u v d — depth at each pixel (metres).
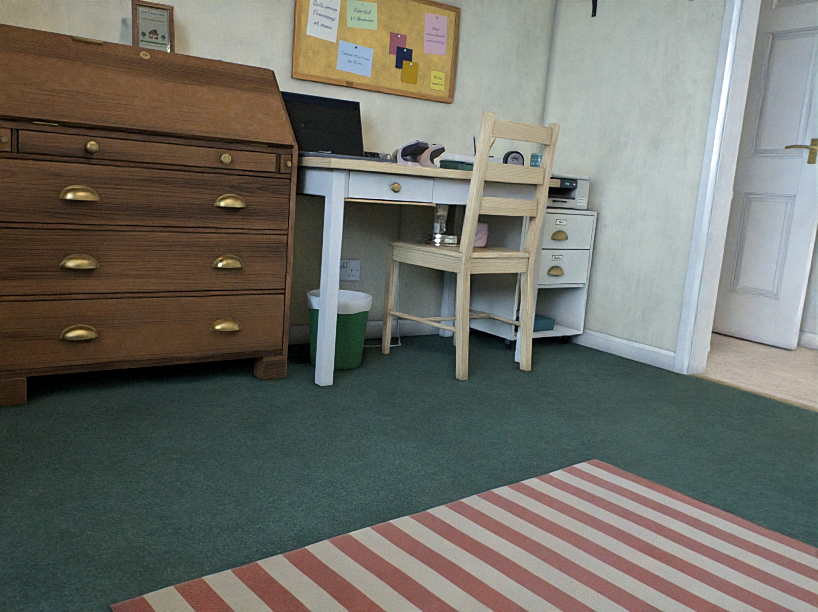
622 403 2.503
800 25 3.590
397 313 2.886
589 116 3.363
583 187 3.295
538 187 2.754
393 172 2.399
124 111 2.051
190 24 2.535
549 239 3.168
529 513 1.579
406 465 1.805
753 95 3.800
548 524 1.533
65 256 2.012
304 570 1.281
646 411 2.431
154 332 2.195
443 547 1.401
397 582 1.266
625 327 3.246
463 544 1.419
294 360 2.731
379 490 1.648
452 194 2.609
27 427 1.858
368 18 2.918
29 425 1.872
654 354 3.113
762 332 3.800
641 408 2.461
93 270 2.061
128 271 2.118
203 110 2.204
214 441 1.863
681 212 3.000
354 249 3.093
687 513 1.643
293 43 2.759
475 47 3.269
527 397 2.485
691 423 2.337
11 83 1.907
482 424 2.164
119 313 2.125
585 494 1.703
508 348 3.205
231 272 2.303
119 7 2.394
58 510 1.438
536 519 1.552
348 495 1.609
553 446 2.024
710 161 2.870
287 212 2.378
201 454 1.773
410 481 1.711
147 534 1.372
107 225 2.066
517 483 1.735
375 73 2.983
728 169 2.898
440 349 3.105
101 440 1.811
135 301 2.145
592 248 3.343
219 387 2.323
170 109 2.140
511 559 1.376
